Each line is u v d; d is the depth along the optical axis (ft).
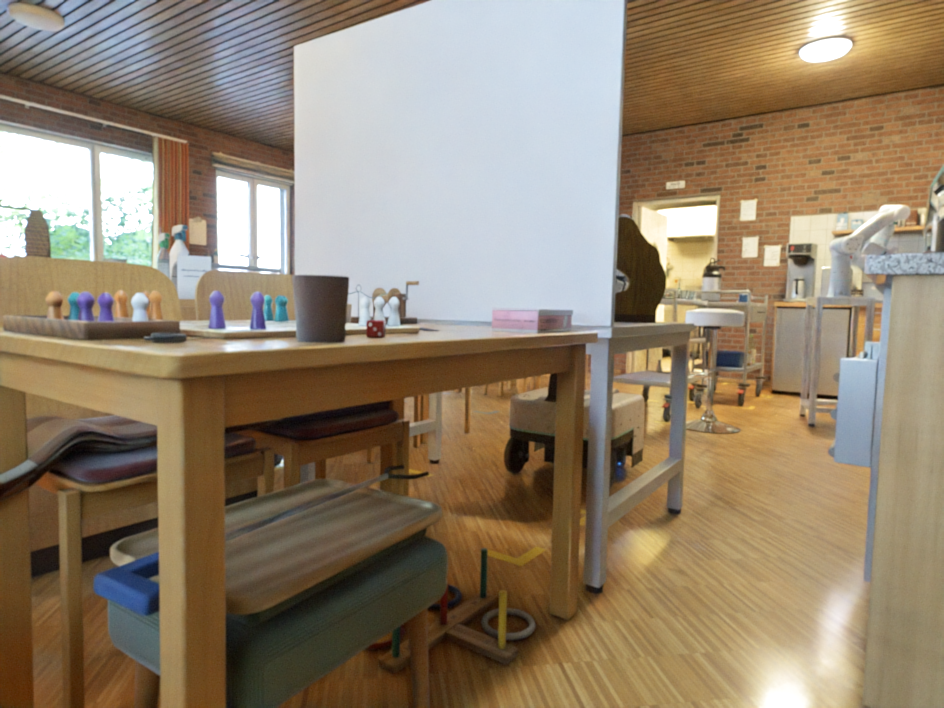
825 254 20.105
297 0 13.829
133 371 2.217
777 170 20.832
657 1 13.538
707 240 33.628
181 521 2.234
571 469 4.923
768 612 5.269
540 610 5.201
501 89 5.740
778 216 20.891
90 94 20.598
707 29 14.813
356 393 2.973
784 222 20.793
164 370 2.097
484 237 5.932
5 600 3.507
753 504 8.206
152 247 22.446
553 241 5.517
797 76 17.689
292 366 2.486
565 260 5.460
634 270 6.965
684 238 34.360
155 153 22.026
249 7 14.218
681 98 19.626
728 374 22.083
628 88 18.828
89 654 4.443
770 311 21.180
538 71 5.515
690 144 22.483
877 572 3.482
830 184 19.950
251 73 18.297
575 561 5.061
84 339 2.638
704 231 31.279
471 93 5.931
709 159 22.118
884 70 17.138
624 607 5.289
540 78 5.507
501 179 5.790
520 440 9.419
